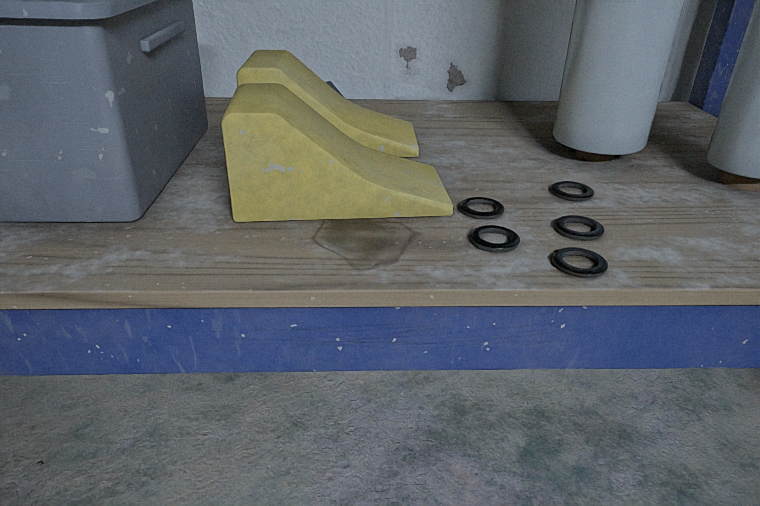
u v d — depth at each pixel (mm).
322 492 553
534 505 546
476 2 866
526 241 489
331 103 655
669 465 591
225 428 620
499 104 865
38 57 428
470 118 799
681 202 566
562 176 619
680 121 805
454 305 428
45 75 435
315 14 865
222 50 886
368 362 463
